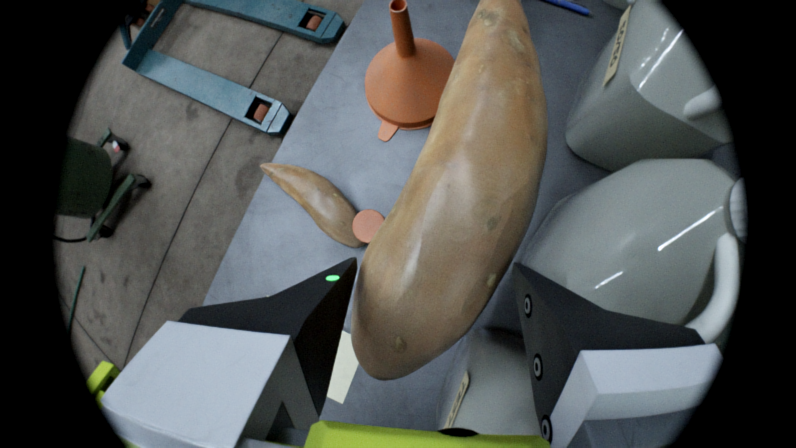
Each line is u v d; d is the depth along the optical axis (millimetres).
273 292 456
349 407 426
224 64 1534
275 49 1497
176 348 67
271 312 83
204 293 1431
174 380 59
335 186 457
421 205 108
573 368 66
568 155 416
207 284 1433
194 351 67
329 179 460
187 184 1498
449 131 112
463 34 452
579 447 59
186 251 1465
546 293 94
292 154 471
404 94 404
